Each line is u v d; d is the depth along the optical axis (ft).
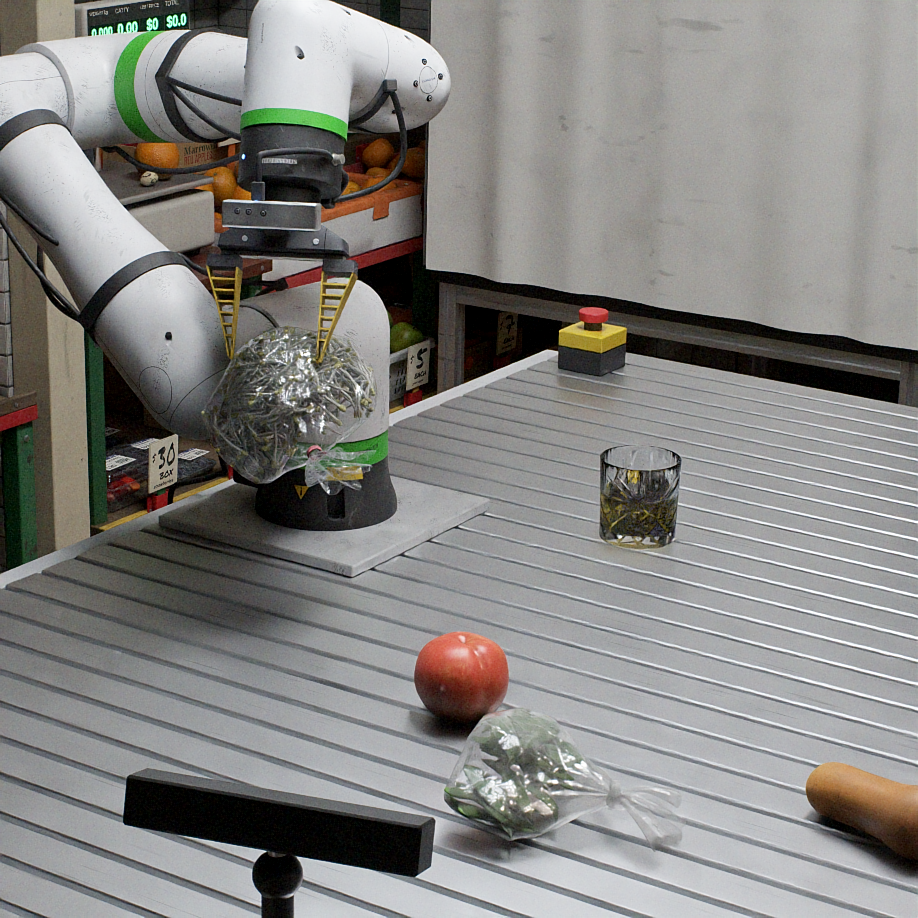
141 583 7.803
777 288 12.559
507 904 5.788
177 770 6.465
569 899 5.818
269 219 7.117
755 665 7.246
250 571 7.929
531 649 7.333
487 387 10.101
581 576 7.949
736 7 12.284
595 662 7.245
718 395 10.027
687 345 19.023
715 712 6.906
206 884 5.853
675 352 19.103
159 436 13.714
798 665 7.252
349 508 8.200
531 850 6.061
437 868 5.958
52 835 6.111
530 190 13.263
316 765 6.514
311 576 7.927
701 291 12.830
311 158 7.248
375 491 8.267
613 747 6.663
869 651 7.397
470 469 9.011
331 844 4.033
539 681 7.097
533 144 13.177
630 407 9.833
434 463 9.072
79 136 8.395
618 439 9.409
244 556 8.076
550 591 7.819
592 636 7.444
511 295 13.584
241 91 8.037
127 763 6.500
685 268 12.842
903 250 12.133
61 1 11.171
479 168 13.407
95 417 12.083
